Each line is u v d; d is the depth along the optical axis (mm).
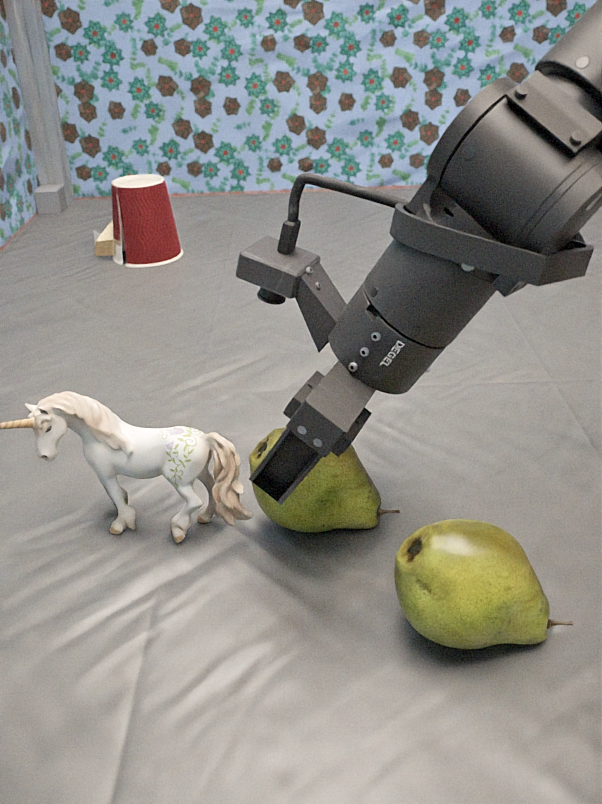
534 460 570
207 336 779
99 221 1144
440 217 381
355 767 359
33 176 1177
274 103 1187
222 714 386
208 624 439
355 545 494
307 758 363
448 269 371
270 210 1166
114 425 480
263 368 714
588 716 378
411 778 353
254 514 525
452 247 364
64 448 605
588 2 1127
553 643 419
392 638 426
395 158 1231
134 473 484
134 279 927
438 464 570
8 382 706
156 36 1139
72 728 382
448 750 365
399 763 360
